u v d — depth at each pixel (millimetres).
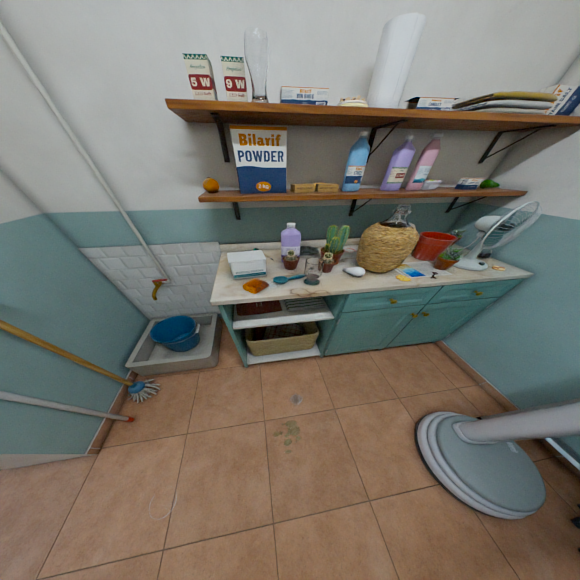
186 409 1104
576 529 744
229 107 542
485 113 642
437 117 631
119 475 870
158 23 541
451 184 1035
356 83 690
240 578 654
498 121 673
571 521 755
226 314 833
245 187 766
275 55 615
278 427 1030
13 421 659
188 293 1355
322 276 888
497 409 1108
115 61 579
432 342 1517
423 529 743
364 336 1193
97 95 623
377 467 894
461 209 1166
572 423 529
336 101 718
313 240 1163
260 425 1037
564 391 874
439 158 925
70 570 666
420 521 760
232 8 540
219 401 1142
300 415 1079
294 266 924
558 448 781
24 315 731
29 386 715
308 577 656
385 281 851
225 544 712
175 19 540
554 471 884
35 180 764
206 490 830
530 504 697
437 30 625
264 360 1329
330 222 1101
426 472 880
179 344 1280
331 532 736
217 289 794
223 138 746
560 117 683
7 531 737
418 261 1027
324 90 593
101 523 753
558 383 889
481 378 1208
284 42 598
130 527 745
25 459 757
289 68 640
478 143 900
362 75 677
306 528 744
